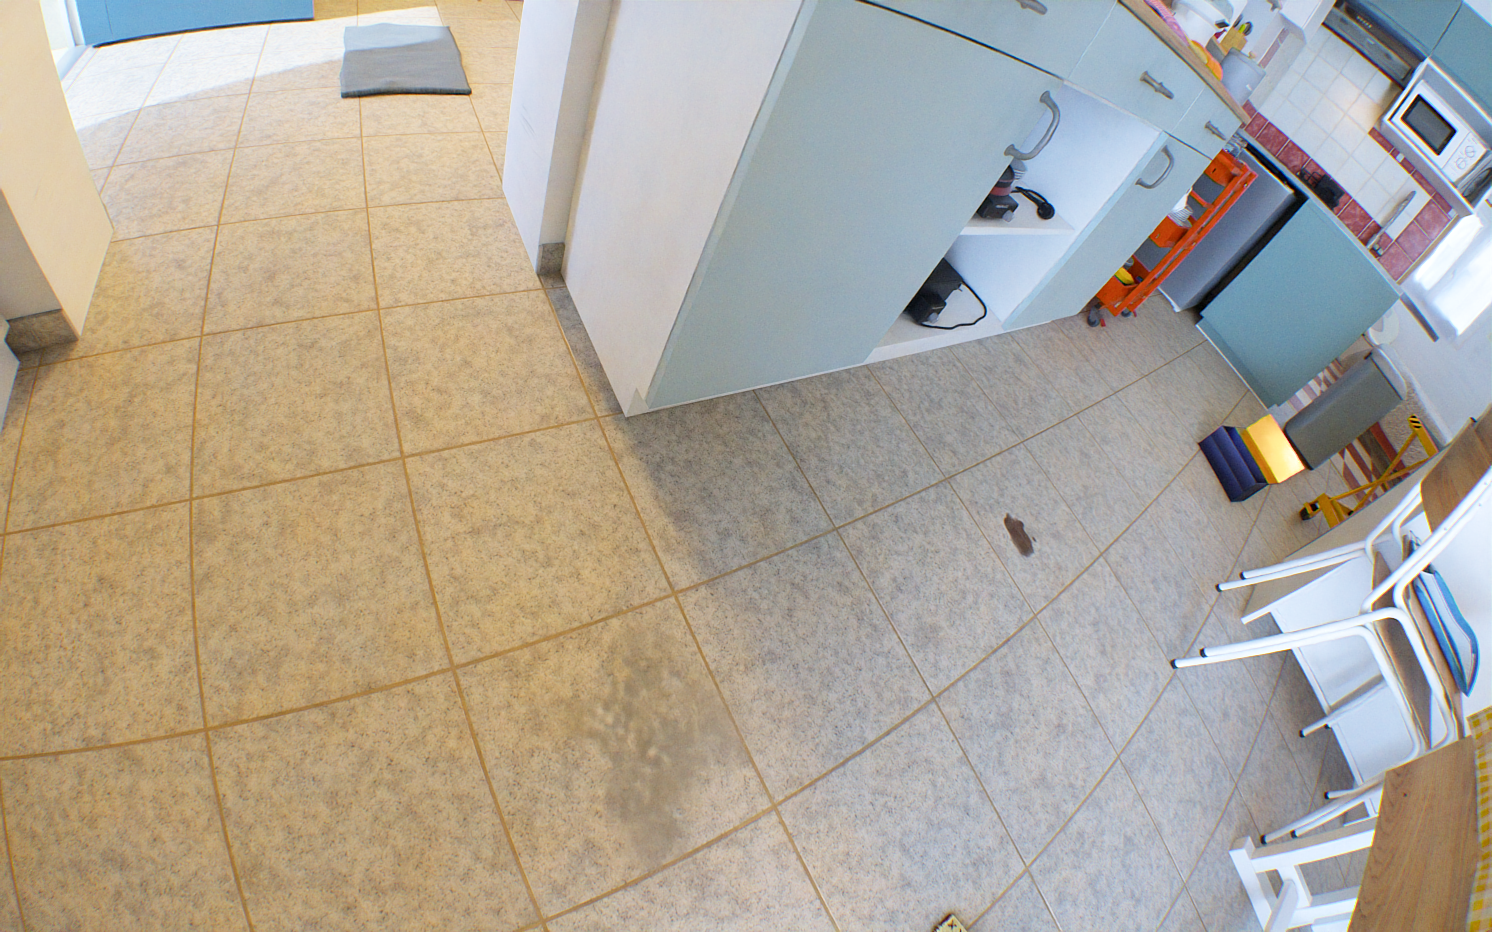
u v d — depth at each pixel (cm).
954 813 69.4
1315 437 183.2
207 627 58.9
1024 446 128.2
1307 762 85.4
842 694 78.6
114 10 128.1
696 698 73.2
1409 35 115.0
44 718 42.5
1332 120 180.1
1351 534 94.4
